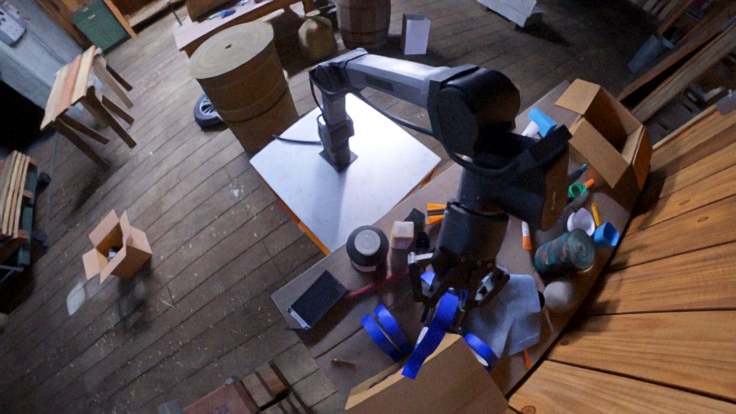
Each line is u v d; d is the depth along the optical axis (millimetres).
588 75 2200
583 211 610
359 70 320
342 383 520
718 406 138
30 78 1543
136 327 1280
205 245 1516
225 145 1815
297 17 2245
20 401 962
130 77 2420
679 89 1303
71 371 1104
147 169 1777
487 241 248
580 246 477
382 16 1836
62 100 1252
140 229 1563
